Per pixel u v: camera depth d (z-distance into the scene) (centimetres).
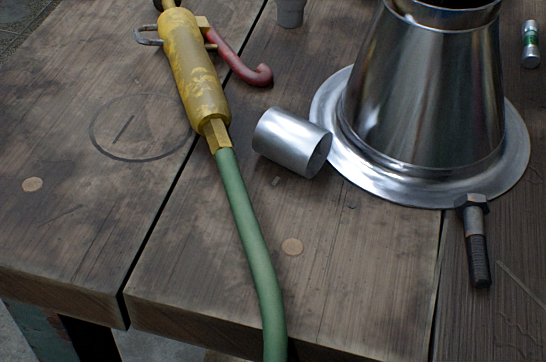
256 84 43.9
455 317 32.3
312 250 34.9
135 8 51.0
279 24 50.0
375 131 38.1
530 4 53.6
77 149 39.7
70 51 46.7
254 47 48.0
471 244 34.2
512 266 34.6
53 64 45.6
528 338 31.6
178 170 38.8
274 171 39.0
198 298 32.6
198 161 39.4
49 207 36.4
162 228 35.6
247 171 38.9
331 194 37.9
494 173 39.2
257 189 37.9
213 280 33.3
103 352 55.4
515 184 38.9
